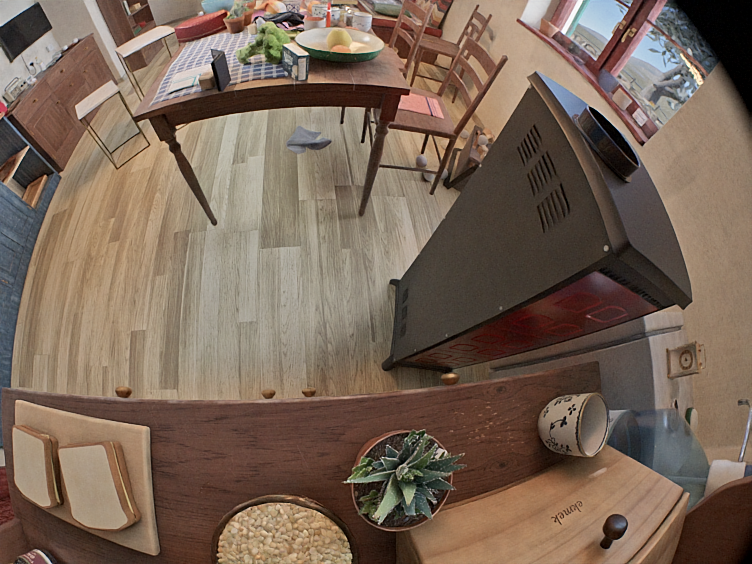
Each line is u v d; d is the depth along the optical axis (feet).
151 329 3.926
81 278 4.147
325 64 1.969
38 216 4.334
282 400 0.968
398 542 0.813
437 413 0.950
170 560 0.816
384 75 1.929
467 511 0.728
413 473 0.556
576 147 0.629
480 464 0.902
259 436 0.938
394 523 0.648
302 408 0.959
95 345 3.872
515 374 3.002
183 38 2.246
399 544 0.796
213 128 4.886
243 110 2.242
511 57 2.886
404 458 0.632
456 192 4.476
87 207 4.529
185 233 4.276
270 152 4.655
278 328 3.920
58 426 0.875
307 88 1.932
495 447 0.915
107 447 0.789
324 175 4.508
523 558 0.460
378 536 0.853
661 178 1.129
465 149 4.122
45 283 4.156
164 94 1.914
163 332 3.915
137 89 5.656
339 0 2.015
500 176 1.327
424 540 0.655
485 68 2.009
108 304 4.024
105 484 0.753
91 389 3.714
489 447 0.916
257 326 3.928
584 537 0.409
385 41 5.223
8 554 0.566
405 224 4.288
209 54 2.115
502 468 0.894
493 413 0.944
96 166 4.828
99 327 3.938
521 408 0.945
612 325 1.047
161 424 0.942
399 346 3.409
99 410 0.947
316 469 0.913
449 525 0.690
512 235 1.244
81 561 0.771
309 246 4.191
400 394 0.968
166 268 4.141
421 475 0.524
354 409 0.958
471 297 1.717
